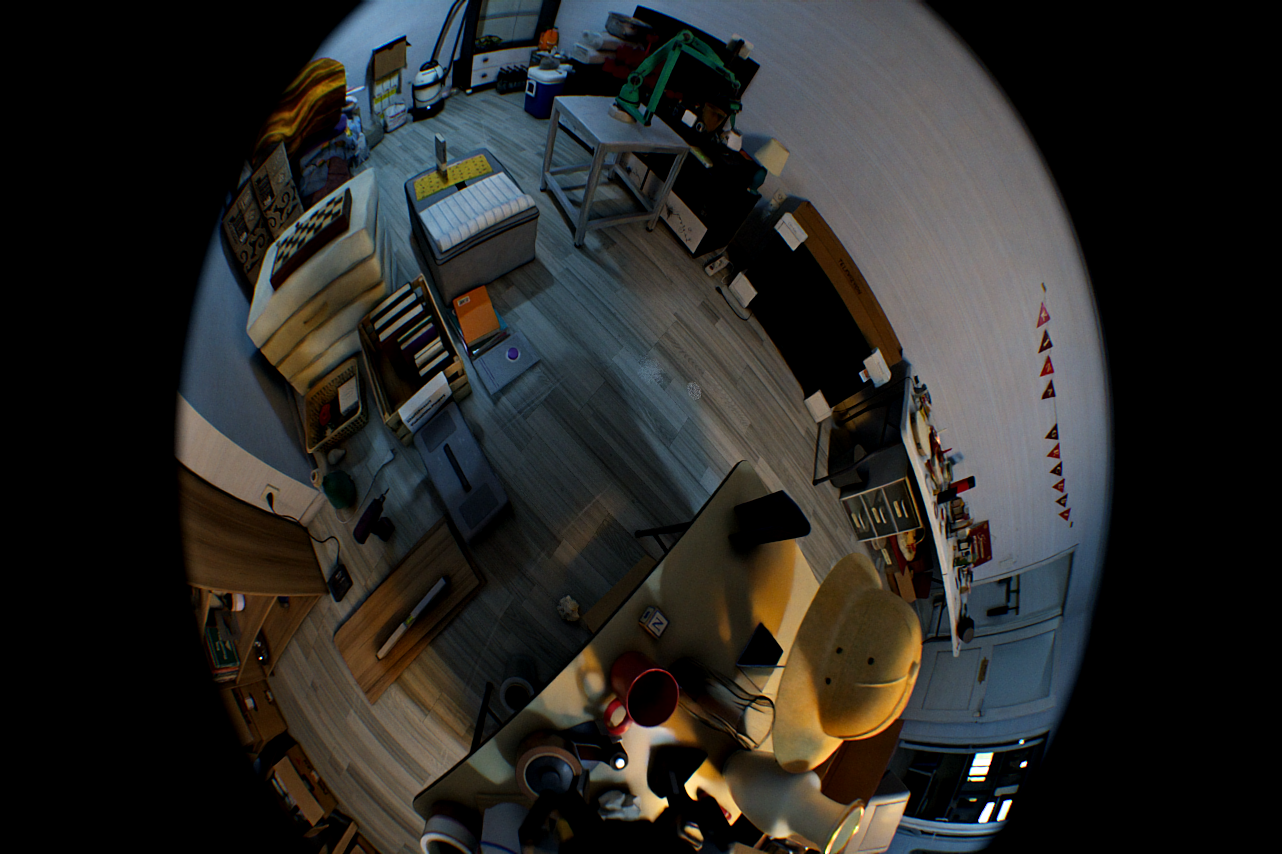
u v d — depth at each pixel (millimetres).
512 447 1157
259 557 297
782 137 1270
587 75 1419
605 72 1245
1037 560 684
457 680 849
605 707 413
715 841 106
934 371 1284
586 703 405
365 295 773
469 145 1454
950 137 434
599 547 1192
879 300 1413
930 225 882
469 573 954
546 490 1169
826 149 1123
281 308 402
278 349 482
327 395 803
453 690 830
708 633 507
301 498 603
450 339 926
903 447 1507
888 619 283
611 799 340
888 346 1386
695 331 1663
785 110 1128
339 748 454
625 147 1062
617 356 1434
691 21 966
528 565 1074
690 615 504
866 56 496
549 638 1032
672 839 109
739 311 1865
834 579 373
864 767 520
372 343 893
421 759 665
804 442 1795
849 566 388
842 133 980
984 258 657
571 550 1149
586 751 361
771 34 775
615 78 1244
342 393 832
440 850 173
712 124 1237
